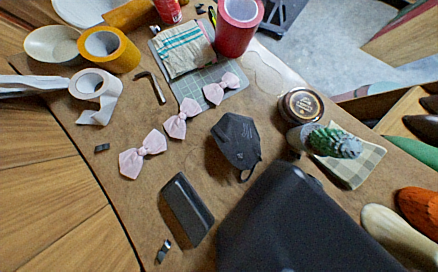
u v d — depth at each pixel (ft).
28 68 1.016
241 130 0.756
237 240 0.560
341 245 0.548
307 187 0.597
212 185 0.825
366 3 5.434
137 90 0.999
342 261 0.536
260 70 1.093
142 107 0.961
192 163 0.859
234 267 0.518
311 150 0.724
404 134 1.903
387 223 0.760
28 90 0.862
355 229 0.568
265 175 0.752
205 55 1.051
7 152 0.679
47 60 0.974
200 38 1.099
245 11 0.947
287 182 0.613
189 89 1.007
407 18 3.940
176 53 1.050
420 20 3.802
